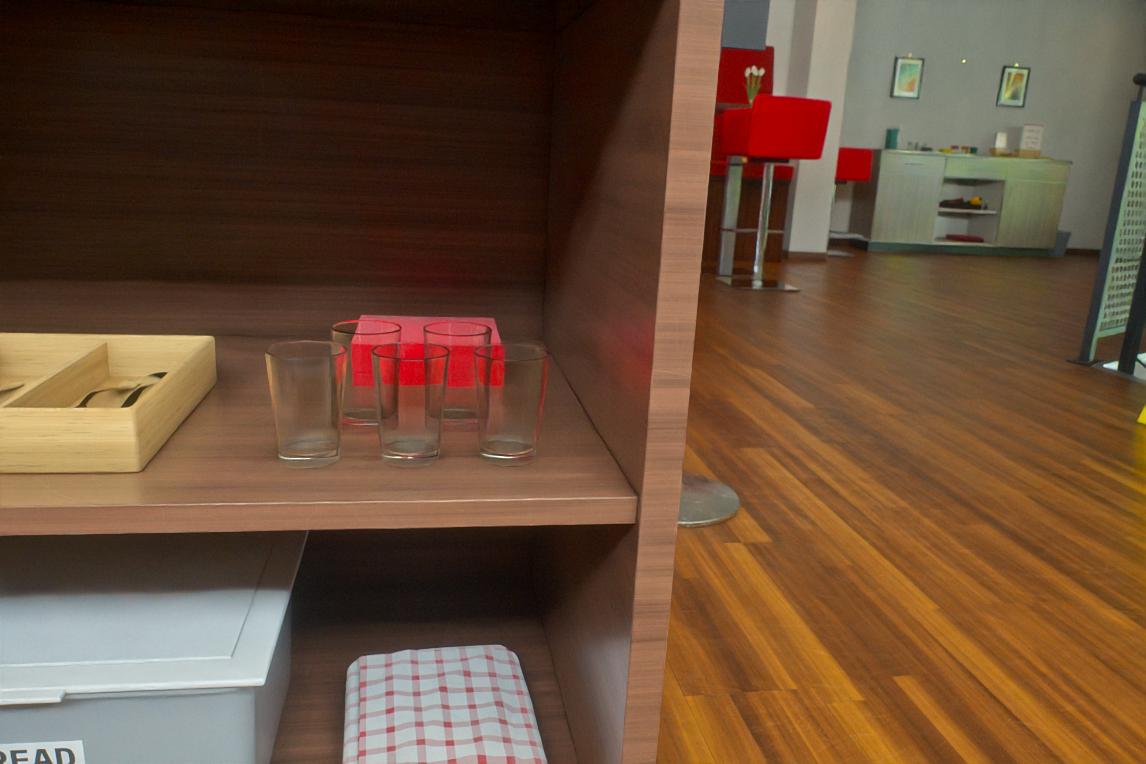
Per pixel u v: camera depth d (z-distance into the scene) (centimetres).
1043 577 161.0
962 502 195.9
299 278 110.3
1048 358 358.5
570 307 95.8
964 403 280.8
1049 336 409.0
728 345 349.6
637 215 66.2
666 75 58.4
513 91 108.5
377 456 70.9
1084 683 127.4
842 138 795.4
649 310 62.5
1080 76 817.4
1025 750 111.8
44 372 85.6
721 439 231.4
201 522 60.3
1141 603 152.7
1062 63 810.9
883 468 215.6
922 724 116.2
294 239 108.9
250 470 66.5
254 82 103.3
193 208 106.0
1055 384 313.6
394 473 67.5
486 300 115.1
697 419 248.1
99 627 76.2
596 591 80.8
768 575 156.4
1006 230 797.2
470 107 108.2
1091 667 131.7
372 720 87.2
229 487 63.0
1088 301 536.6
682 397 62.7
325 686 99.3
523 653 108.1
